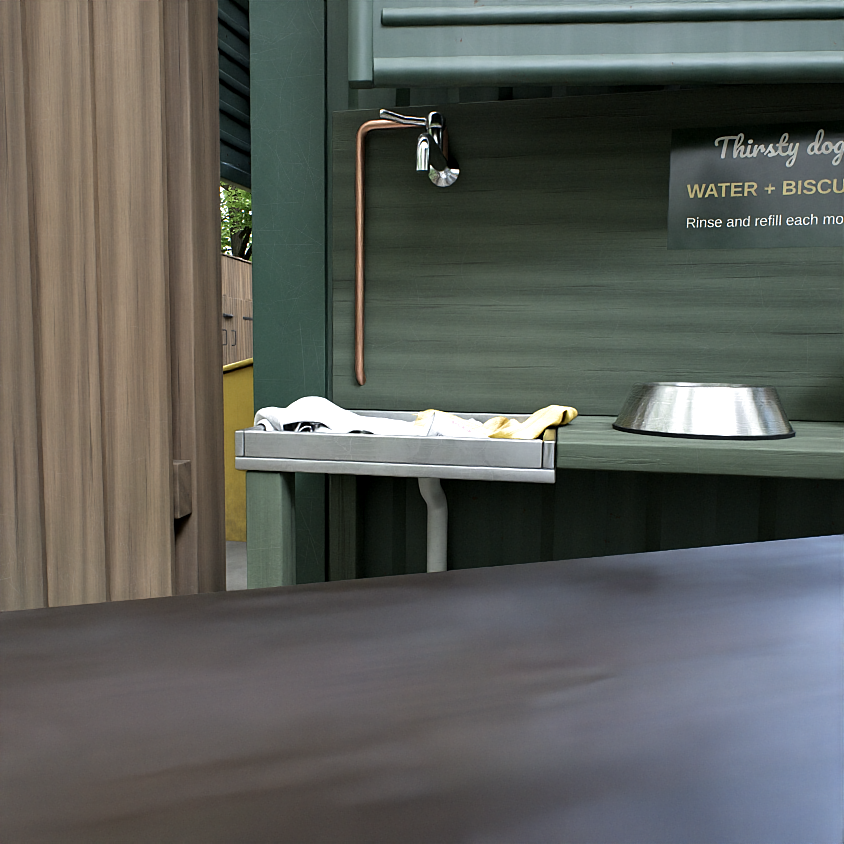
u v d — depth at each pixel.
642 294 1.019
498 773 0.089
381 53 0.862
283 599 0.152
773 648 0.128
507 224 1.048
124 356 0.972
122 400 0.979
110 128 0.948
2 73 0.968
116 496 0.996
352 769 0.089
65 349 0.988
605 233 1.022
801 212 0.968
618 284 1.024
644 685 0.113
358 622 0.139
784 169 0.967
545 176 1.032
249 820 0.079
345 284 1.106
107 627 0.135
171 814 0.080
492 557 1.110
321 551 1.162
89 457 0.992
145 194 0.941
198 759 0.091
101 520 0.995
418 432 0.811
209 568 1.077
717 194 0.987
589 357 1.041
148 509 0.982
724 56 0.832
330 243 1.128
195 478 1.031
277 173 1.121
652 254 1.011
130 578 1.001
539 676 0.116
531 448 0.721
